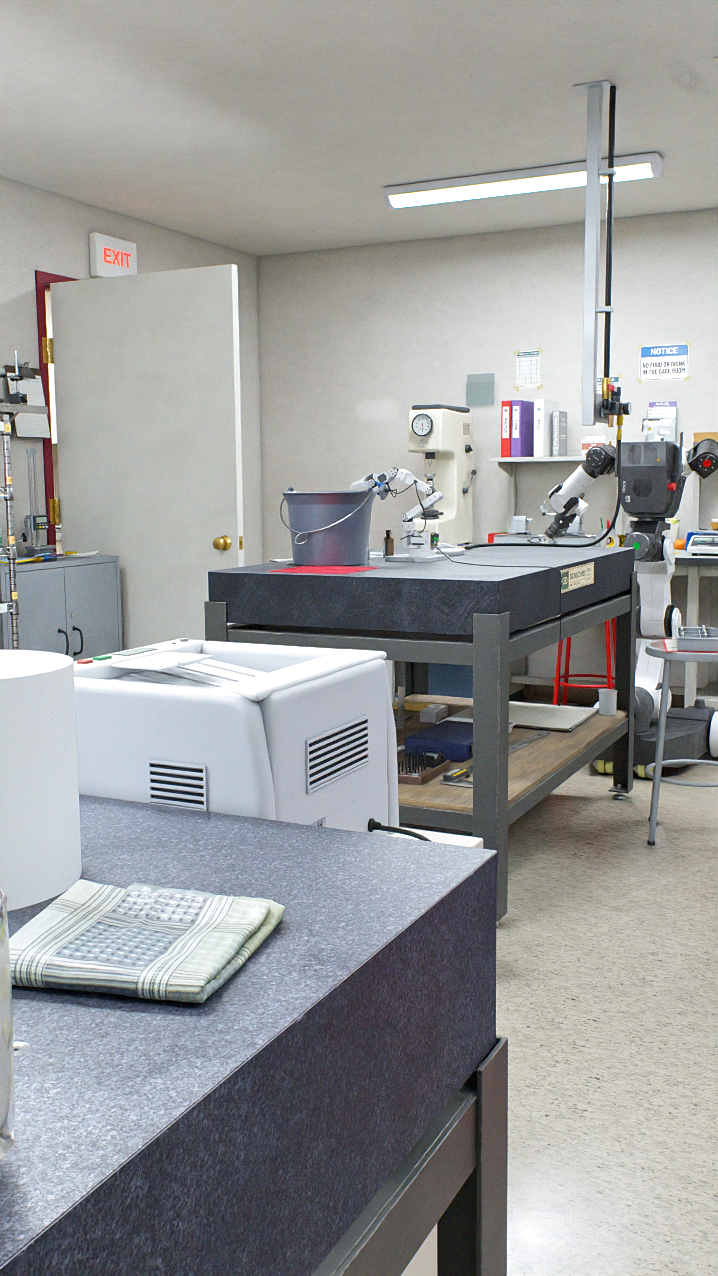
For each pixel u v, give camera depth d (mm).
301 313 7029
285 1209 818
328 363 6991
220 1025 809
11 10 3370
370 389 6893
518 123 4478
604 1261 1923
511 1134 2289
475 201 5738
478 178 5225
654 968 3046
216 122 4429
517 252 6418
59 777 1059
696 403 6105
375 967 931
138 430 5351
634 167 4938
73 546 5610
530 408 6331
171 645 1670
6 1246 581
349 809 1495
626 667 4604
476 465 6665
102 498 5494
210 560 5251
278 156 4902
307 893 1062
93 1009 835
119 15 3408
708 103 4270
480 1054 1161
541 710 4558
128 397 5355
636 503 4972
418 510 3904
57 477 7972
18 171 5116
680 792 4716
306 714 1381
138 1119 692
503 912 3324
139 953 883
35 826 1037
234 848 1192
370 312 6835
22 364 5367
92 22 3459
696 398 6102
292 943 949
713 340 6032
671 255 6072
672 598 6278
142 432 5342
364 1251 931
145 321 5262
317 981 877
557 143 4754
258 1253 787
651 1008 2820
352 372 6930
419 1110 1027
